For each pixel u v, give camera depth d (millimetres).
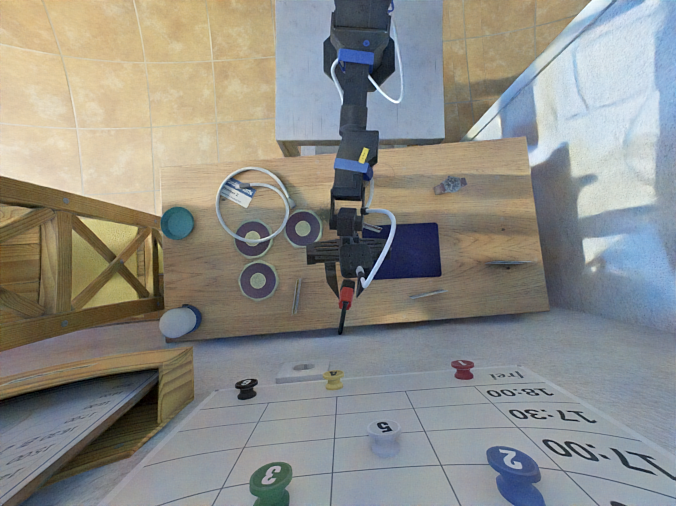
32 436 391
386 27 594
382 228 876
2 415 453
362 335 837
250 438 338
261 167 897
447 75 1710
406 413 362
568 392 398
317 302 865
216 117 1701
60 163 1683
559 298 1018
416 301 863
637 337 687
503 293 863
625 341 655
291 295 867
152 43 1734
